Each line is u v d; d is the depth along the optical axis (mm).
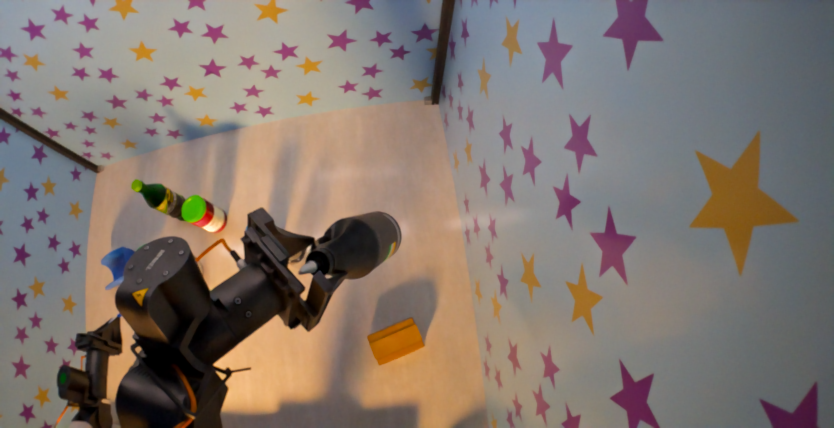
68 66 434
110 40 431
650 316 184
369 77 754
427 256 785
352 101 841
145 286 182
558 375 333
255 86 707
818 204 65
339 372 727
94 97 554
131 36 446
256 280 282
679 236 153
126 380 187
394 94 836
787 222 81
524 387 447
